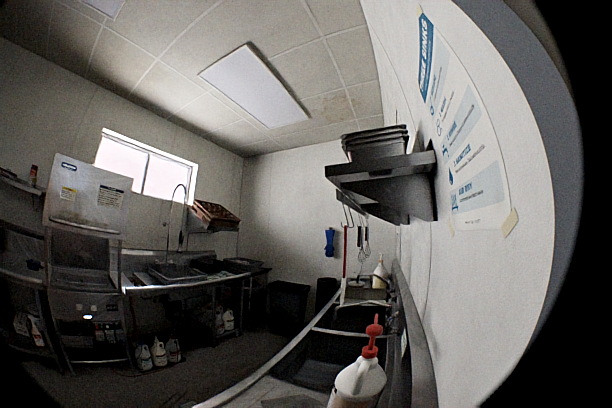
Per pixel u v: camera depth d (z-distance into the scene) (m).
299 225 2.586
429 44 0.247
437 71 0.262
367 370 0.248
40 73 0.768
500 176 0.119
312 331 0.833
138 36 1.014
